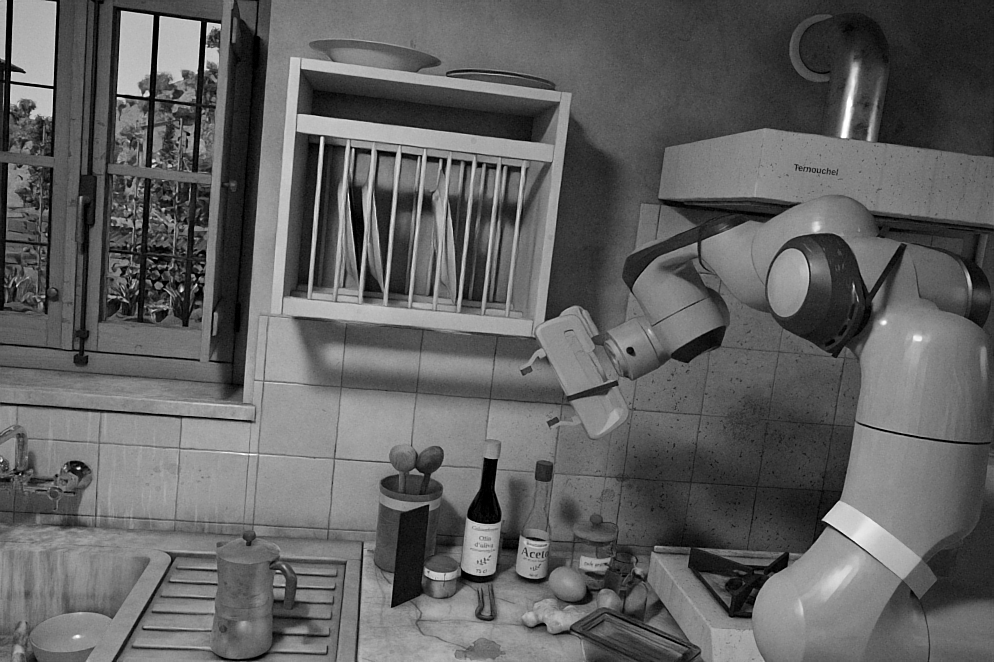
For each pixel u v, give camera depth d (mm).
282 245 1354
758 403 1757
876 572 712
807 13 1659
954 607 731
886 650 708
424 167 1375
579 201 1658
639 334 1253
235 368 1771
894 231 1739
